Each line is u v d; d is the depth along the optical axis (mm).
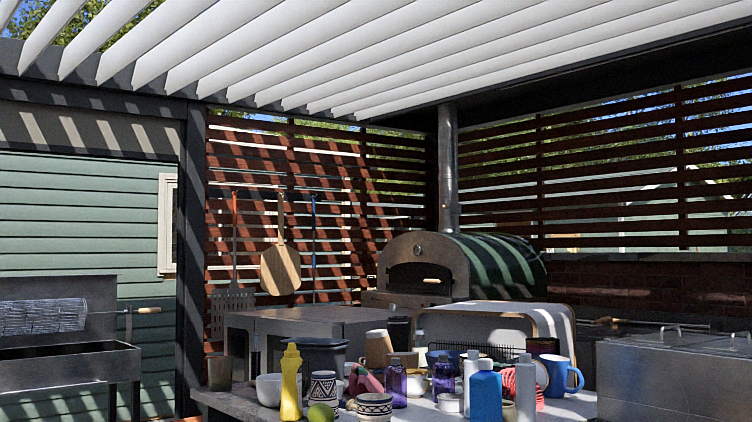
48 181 5107
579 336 3424
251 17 2818
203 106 4371
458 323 2808
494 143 5024
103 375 3349
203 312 4300
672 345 1545
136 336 5435
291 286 4672
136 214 5486
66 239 5164
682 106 3870
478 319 2765
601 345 1650
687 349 1494
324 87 4255
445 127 4528
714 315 3575
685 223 3833
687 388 1475
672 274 3792
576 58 3477
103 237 5332
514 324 2687
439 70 3702
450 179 4503
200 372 4267
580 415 1754
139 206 5502
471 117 5239
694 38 3144
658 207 3967
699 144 3784
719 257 3556
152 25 3222
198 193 4320
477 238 4314
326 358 2126
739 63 3633
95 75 3980
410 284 4402
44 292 3607
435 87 4035
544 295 4410
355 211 5105
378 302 4472
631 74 4147
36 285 3586
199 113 4352
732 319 3499
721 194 3677
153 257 5551
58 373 3228
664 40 3245
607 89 4279
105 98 4012
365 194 5169
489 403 1541
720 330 3506
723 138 3678
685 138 3850
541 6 2895
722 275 3570
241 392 2074
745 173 3580
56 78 3805
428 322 2879
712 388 1432
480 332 2757
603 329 3659
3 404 4852
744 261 3454
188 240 4265
